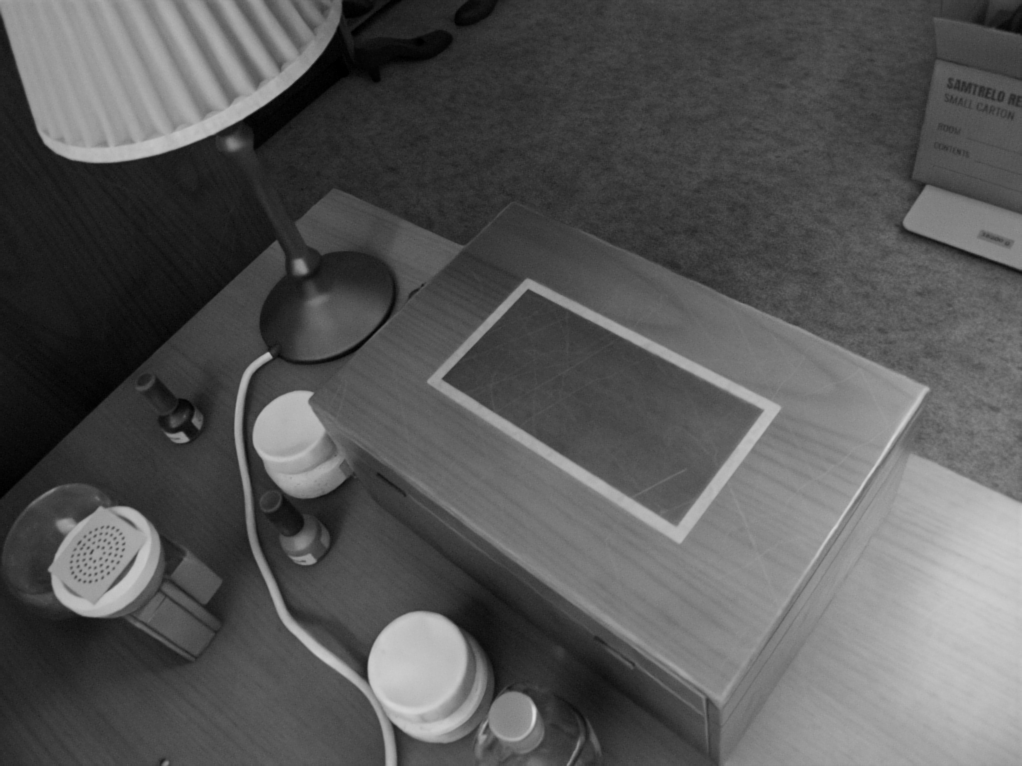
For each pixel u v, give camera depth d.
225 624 0.560
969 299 1.454
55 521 0.643
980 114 1.420
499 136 1.991
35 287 0.676
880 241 1.571
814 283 1.544
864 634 0.473
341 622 0.544
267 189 0.607
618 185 1.807
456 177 1.933
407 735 0.492
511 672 0.503
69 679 0.558
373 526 0.583
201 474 0.641
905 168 1.669
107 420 0.695
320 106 2.229
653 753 0.459
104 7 0.415
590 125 1.947
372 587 0.555
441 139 2.031
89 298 0.719
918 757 0.430
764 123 1.831
